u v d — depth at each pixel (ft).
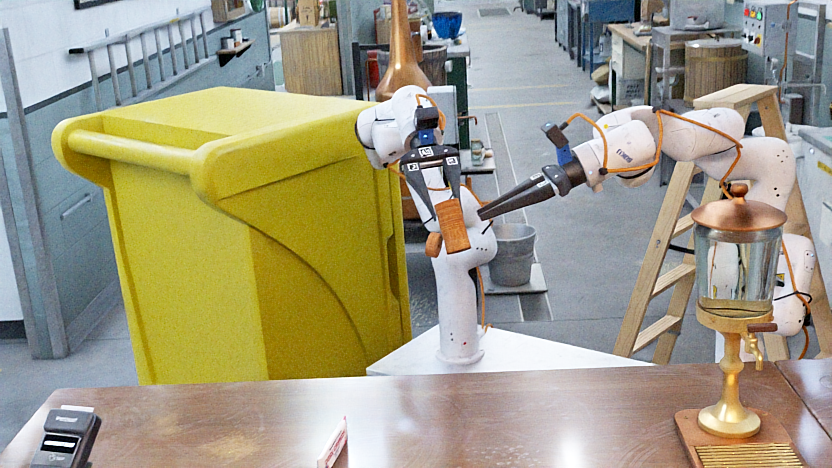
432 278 16.810
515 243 15.791
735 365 5.088
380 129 6.263
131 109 9.855
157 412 5.885
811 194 12.986
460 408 5.708
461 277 7.474
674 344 12.843
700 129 5.880
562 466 5.035
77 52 14.940
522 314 15.021
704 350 13.404
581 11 38.088
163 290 9.854
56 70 14.633
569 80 36.870
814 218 12.916
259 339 8.756
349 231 9.218
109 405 6.013
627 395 5.742
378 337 9.779
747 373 5.924
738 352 5.090
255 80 29.084
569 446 5.223
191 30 21.736
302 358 9.117
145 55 18.256
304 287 8.984
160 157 8.395
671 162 23.710
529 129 28.515
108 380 13.600
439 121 6.037
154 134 9.114
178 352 10.011
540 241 18.417
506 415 5.594
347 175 9.075
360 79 17.435
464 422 5.544
